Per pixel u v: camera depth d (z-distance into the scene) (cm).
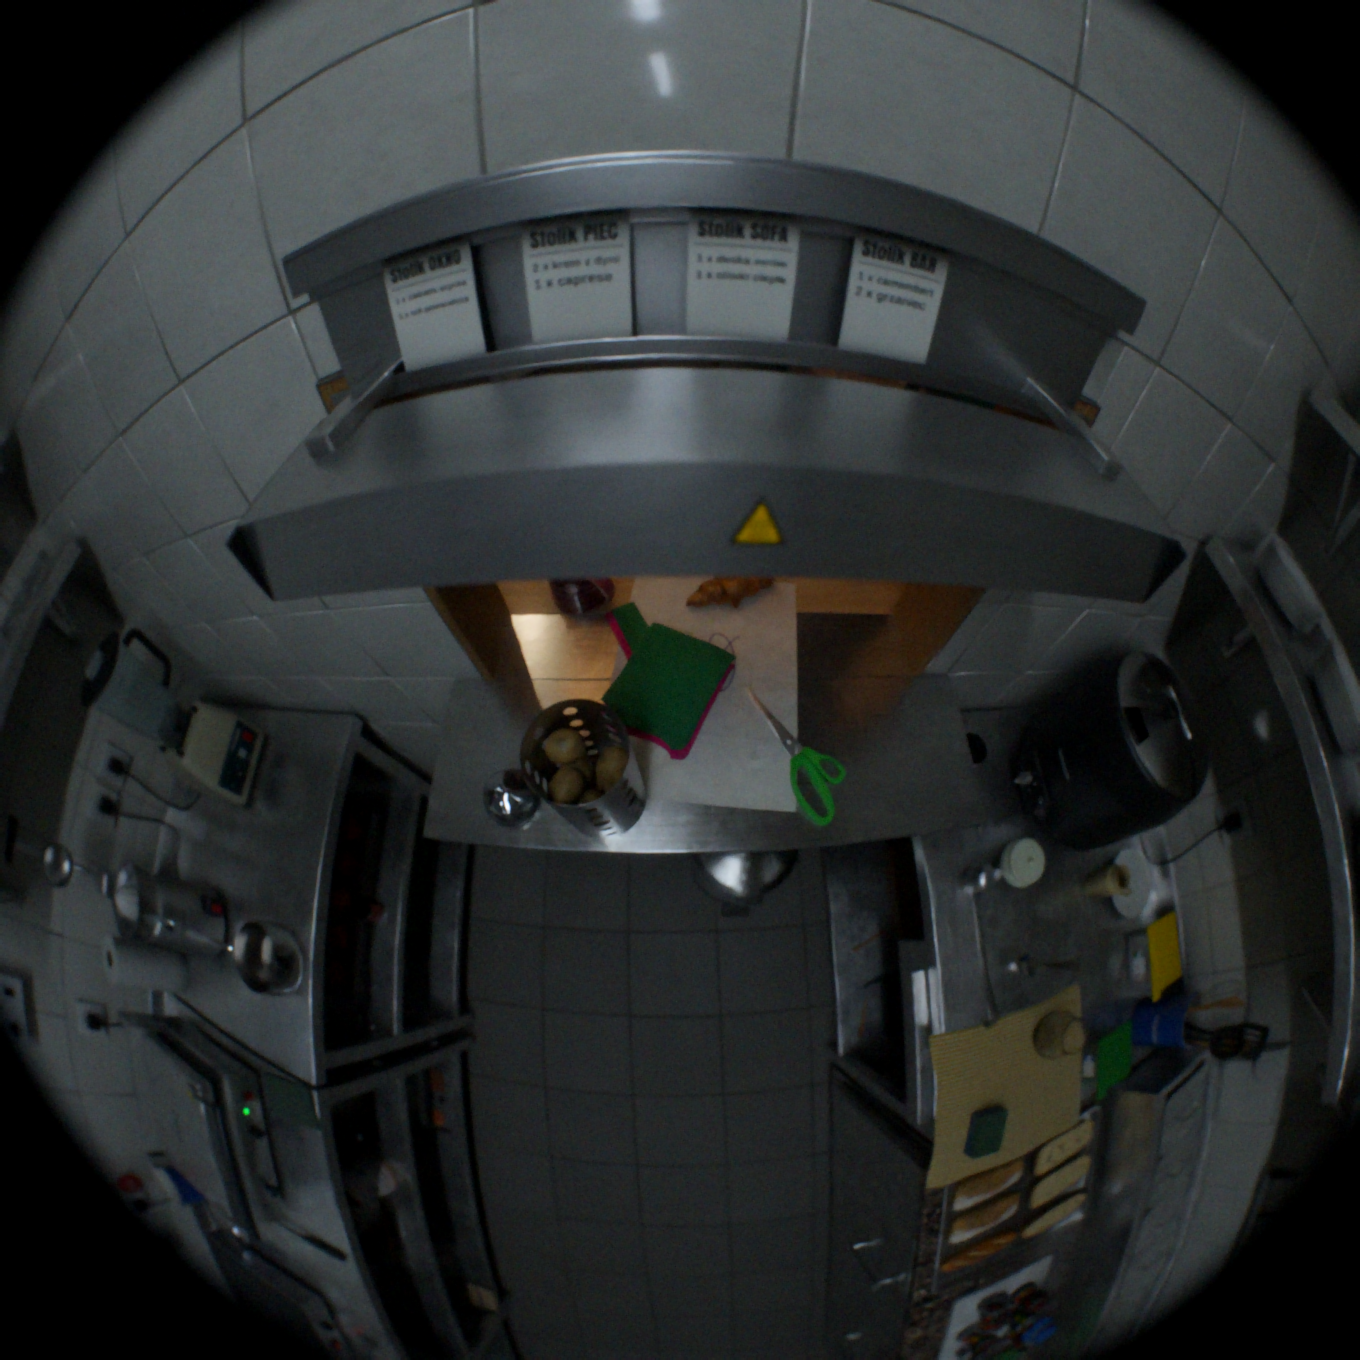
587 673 71.8
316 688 72.7
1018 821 74.2
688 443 19.6
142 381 14.7
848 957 119.9
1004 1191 33.0
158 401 18.0
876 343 26.6
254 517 17.6
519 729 66.1
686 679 69.2
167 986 31.2
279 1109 30.5
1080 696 63.4
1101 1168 27.9
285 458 31.1
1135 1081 36.6
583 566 22.4
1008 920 64.1
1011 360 27.5
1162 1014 40.6
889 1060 103.4
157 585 39.5
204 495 30.5
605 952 132.4
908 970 71.3
